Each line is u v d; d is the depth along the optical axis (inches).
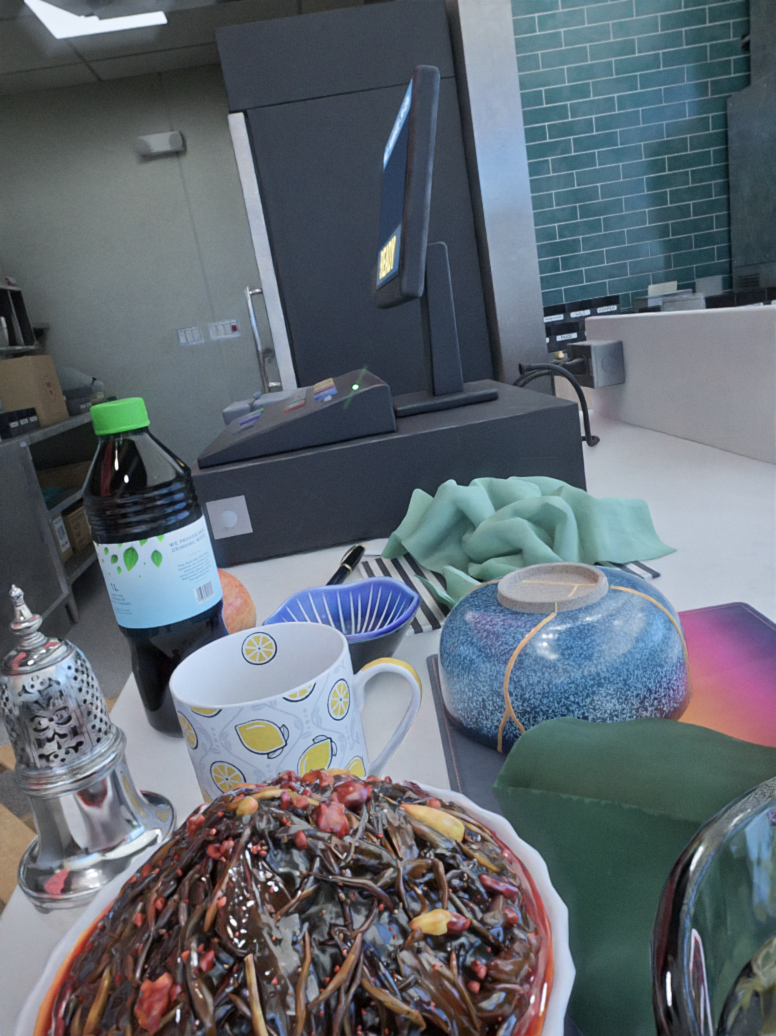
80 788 9.75
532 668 13.71
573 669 13.50
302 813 7.09
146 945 6.60
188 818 8.15
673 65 114.93
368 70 84.01
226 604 19.70
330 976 6.19
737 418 33.35
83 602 142.89
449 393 35.87
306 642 14.16
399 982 6.19
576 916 9.44
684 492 29.55
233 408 45.16
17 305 157.83
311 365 92.18
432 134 28.06
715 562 22.02
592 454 39.12
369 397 29.86
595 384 44.75
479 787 13.47
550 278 121.70
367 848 6.92
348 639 17.32
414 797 8.72
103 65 160.29
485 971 6.52
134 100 170.05
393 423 30.26
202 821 7.30
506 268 90.13
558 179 117.68
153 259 179.56
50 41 144.96
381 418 30.13
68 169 172.42
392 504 29.94
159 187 175.44
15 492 114.84
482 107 85.02
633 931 8.77
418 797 8.75
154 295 181.78
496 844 8.54
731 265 124.18
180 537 15.90
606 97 115.16
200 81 170.40
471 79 84.12
